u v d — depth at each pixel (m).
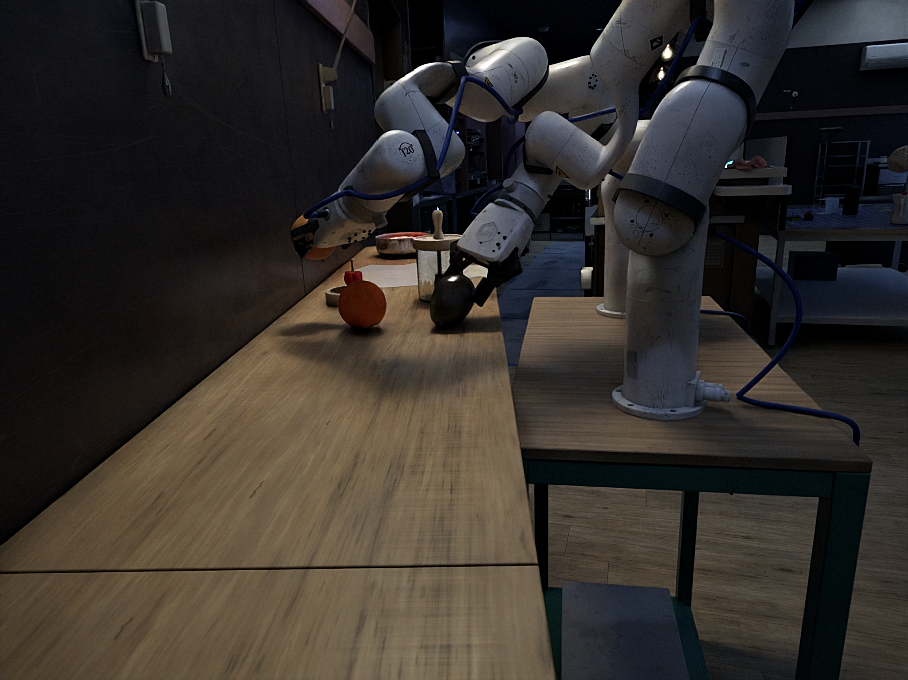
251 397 0.753
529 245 8.781
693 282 0.795
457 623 0.373
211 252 0.869
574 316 1.367
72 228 0.572
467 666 0.341
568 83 1.056
